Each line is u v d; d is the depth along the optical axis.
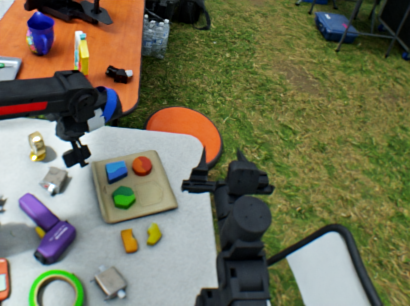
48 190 0.875
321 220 1.704
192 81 2.486
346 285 0.765
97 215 0.856
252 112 2.318
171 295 0.710
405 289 1.471
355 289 0.749
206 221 0.879
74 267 0.736
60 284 0.697
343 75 2.836
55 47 1.406
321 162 2.032
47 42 1.315
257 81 2.622
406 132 2.325
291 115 2.359
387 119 2.429
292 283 1.414
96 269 0.740
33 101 0.609
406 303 1.435
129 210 0.864
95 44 1.458
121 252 0.784
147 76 2.498
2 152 0.969
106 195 0.894
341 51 3.129
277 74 2.731
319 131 2.249
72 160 0.795
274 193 1.829
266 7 3.711
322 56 3.039
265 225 0.533
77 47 1.209
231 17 3.419
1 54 1.326
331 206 1.781
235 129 2.186
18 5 1.639
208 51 2.868
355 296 0.745
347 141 2.210
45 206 0.824
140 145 1.056
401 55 3.232
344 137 2.238
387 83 2.813
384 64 3.058
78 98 0.663
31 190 0.886
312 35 3.304
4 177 0.904
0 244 0.749
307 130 2.258
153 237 0.810
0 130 1.032
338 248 0.819
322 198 1.824
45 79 0.654
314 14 3.691
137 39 1.530
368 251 1.567
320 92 2.595
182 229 0.853
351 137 2.244
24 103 0.600
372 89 2.720
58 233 0.762
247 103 2.402
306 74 2.782
